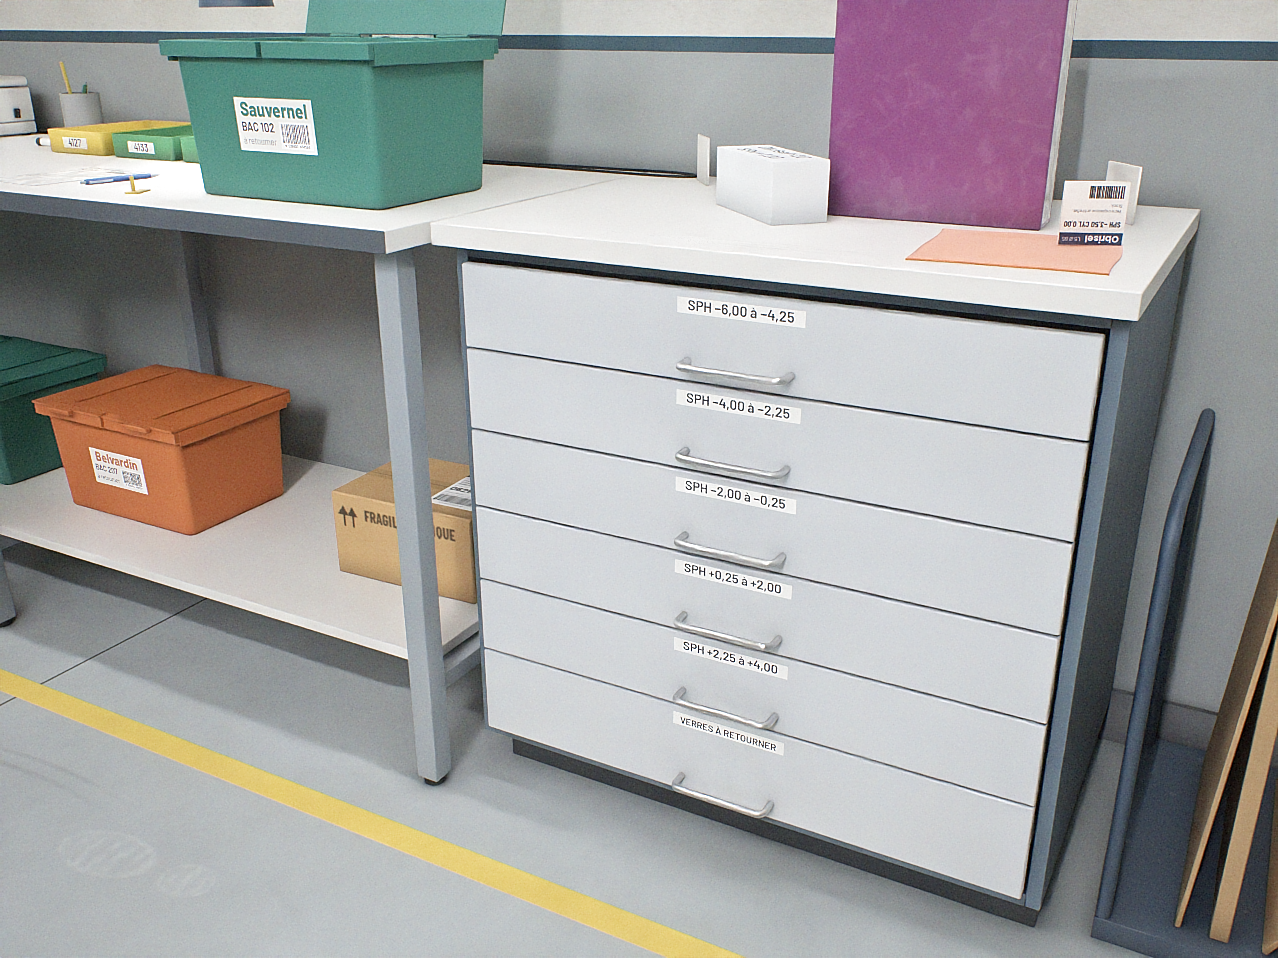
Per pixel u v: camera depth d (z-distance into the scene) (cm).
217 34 248.5
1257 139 164.4
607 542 164.8
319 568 218.1
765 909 164.9
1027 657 140.1
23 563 268.7
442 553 203.7
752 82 196.3
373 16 192.3
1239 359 174.6
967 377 132.4
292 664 227.0
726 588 157.6
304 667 225.9
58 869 172.7
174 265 265.9
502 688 184.3
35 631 239.2
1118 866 155.0
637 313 150.3
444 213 166.1
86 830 180.9
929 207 157.3
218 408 232.0
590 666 173.9
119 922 162.6
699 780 171.0
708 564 157.8
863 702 153.2
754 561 149.8
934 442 136.8
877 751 154.6
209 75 173.7
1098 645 159.7
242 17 243.7
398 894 167.7
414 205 173.0
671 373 150.8
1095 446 130.1
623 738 175.5
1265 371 173.5
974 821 151.0
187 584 212.9
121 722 208.5
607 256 147.4
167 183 195.6
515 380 163.2
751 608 156.8
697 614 161.4
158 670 224.9
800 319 139.8
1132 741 147.9
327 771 194.9
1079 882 169.9
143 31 258.3
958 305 132.3
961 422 135.6
